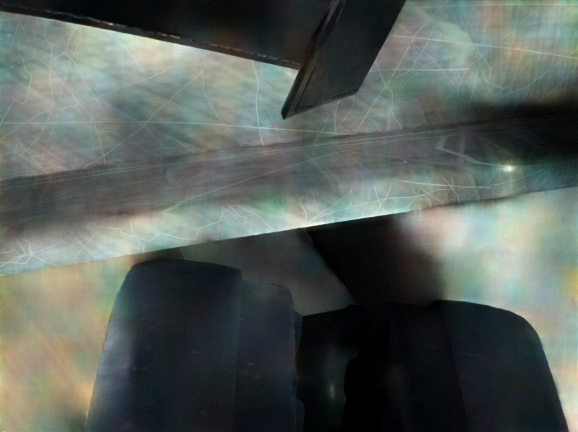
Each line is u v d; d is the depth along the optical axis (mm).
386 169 243
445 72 251
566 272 751
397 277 1018
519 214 798
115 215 220
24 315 386
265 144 247
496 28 247
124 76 219
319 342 887
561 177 261
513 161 254
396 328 60
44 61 209
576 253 735
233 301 58
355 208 241
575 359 757
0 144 219
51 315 391
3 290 374
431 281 954
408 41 240
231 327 56
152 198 225
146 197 225
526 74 262
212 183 231
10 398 414
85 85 217
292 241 995
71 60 211
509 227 815
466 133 261
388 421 55
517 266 814
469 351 58
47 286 381
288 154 244
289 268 963
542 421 53
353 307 928
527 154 257
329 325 904
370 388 63
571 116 276
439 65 249
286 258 974
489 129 264
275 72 233
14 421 424
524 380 56
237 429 50
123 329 56
